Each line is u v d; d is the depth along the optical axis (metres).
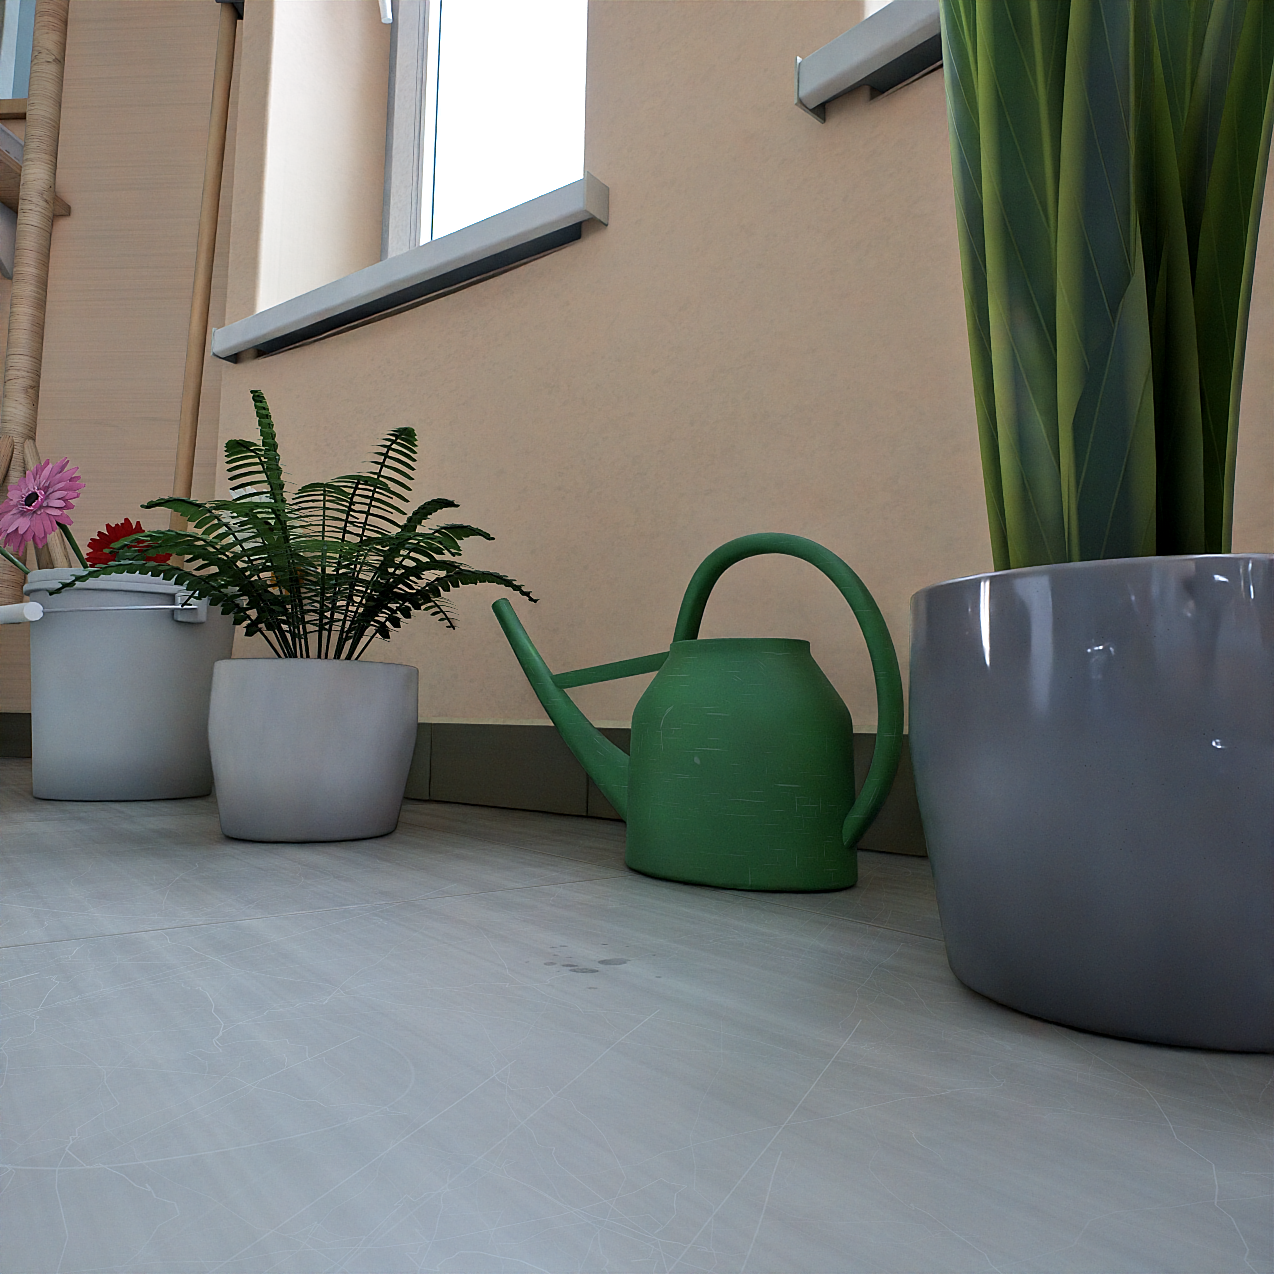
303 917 0.404
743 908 0.441
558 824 0.781
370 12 1.432
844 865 0.492
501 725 0.917
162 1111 0.205
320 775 0.631
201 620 0.942
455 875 0.519
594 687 0.858
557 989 0.303
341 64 1.383
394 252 1.378
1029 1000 0.278
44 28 1.478
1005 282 0.322
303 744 0.626
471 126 1.335
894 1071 0.236
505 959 0.339
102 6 1.835
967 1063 0.243
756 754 0.491
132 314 1.770
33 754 0.929
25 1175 0.175
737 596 0.759
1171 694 0.251
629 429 0.855
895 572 0.662
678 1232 0.160
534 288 0.956
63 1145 0.188
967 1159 0.189
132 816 0.782
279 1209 0.165
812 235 0.736
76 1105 0.207
